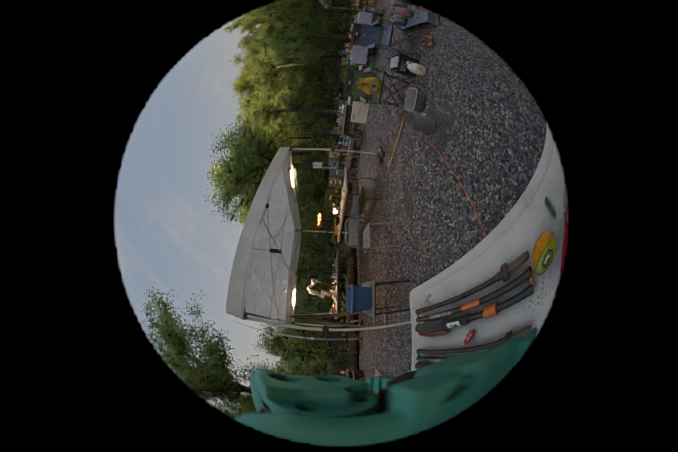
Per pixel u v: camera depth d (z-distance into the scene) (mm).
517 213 119
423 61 982
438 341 248
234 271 1467
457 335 196
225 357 3717
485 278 178
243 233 1766
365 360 2869
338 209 3588
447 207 1222
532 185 78
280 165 2599
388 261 2599
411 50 1082
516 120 260
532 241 80
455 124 943
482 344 108
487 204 727
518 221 116
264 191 2202
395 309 2041
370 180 4134
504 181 544
